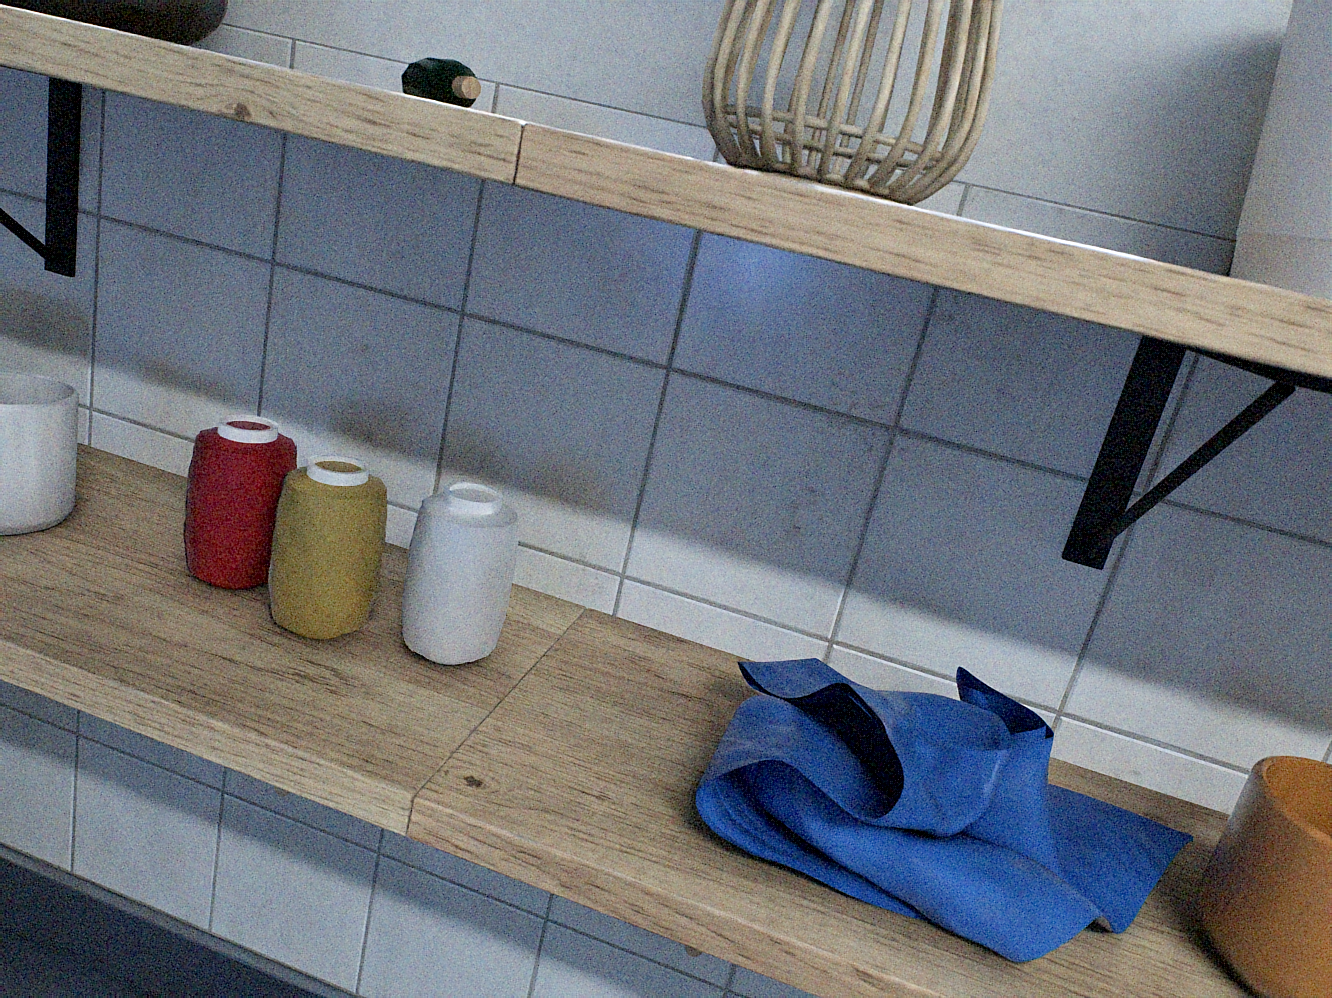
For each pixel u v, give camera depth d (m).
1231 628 0.559
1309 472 0.529
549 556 0.665
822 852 0.434
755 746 0.431
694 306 0.597
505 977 0.763
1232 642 0.560
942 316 0.560
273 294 0.673
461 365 0.648
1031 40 0.518
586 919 0.729
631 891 0.415
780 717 0.469
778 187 0.331
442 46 0.604
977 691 0.544
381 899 0.778
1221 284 0.302
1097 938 0.444
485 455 0.659
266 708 0.473
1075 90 0.518
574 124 0.590
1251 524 0.544
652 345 0.610
